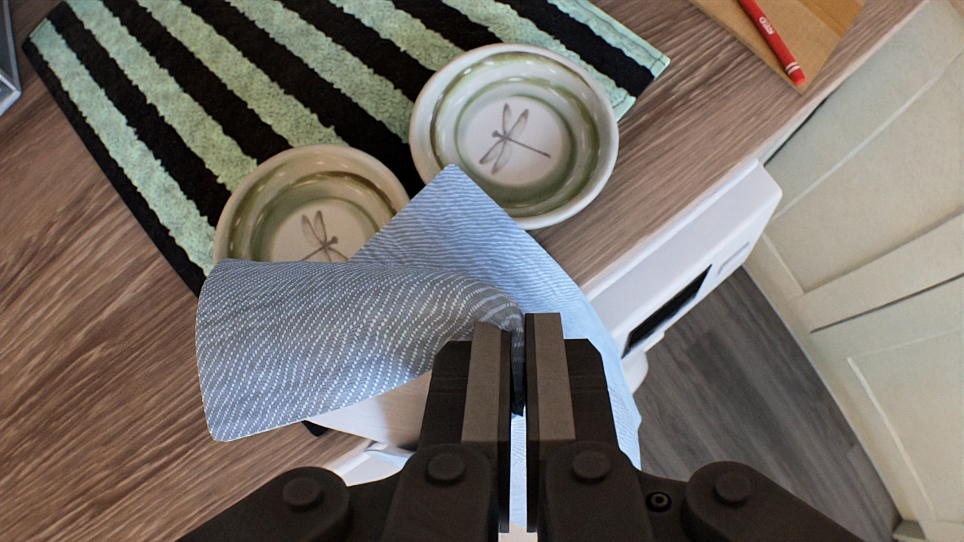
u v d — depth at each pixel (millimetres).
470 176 276
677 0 317
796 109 295
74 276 287
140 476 256
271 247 272
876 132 592
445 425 90
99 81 317
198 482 255
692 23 312
